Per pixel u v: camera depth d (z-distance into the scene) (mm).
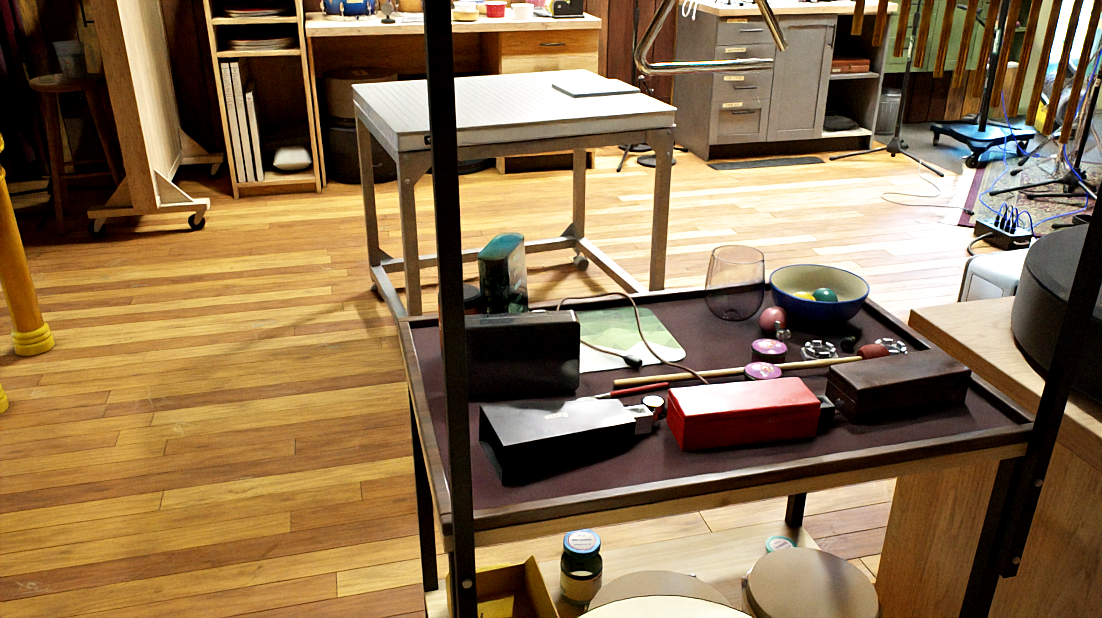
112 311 3233
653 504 949
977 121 5757
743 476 966
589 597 1480
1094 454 1114
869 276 3579
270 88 4848
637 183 4733
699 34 5031
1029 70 6118
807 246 3886
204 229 4036
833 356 1229
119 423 2546
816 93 5119
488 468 999
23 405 2633
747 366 1160
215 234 3977
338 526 2135
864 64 5205
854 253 3812
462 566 892
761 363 1163
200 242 3884
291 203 4387
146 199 3840
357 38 4874
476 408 1116
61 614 1868
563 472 993
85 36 4568
